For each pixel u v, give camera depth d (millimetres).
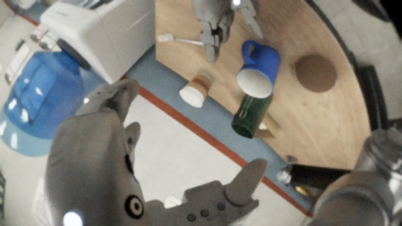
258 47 214
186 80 588
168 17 292
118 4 226
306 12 97
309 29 117
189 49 381
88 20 204
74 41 222
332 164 314
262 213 598
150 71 567
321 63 139
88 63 361
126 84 111
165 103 565
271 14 147
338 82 139
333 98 174
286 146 493
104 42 296
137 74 557
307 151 399
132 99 126
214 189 64
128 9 267
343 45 257
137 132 157
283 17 136
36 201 414
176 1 229
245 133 352
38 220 398
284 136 447
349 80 112
